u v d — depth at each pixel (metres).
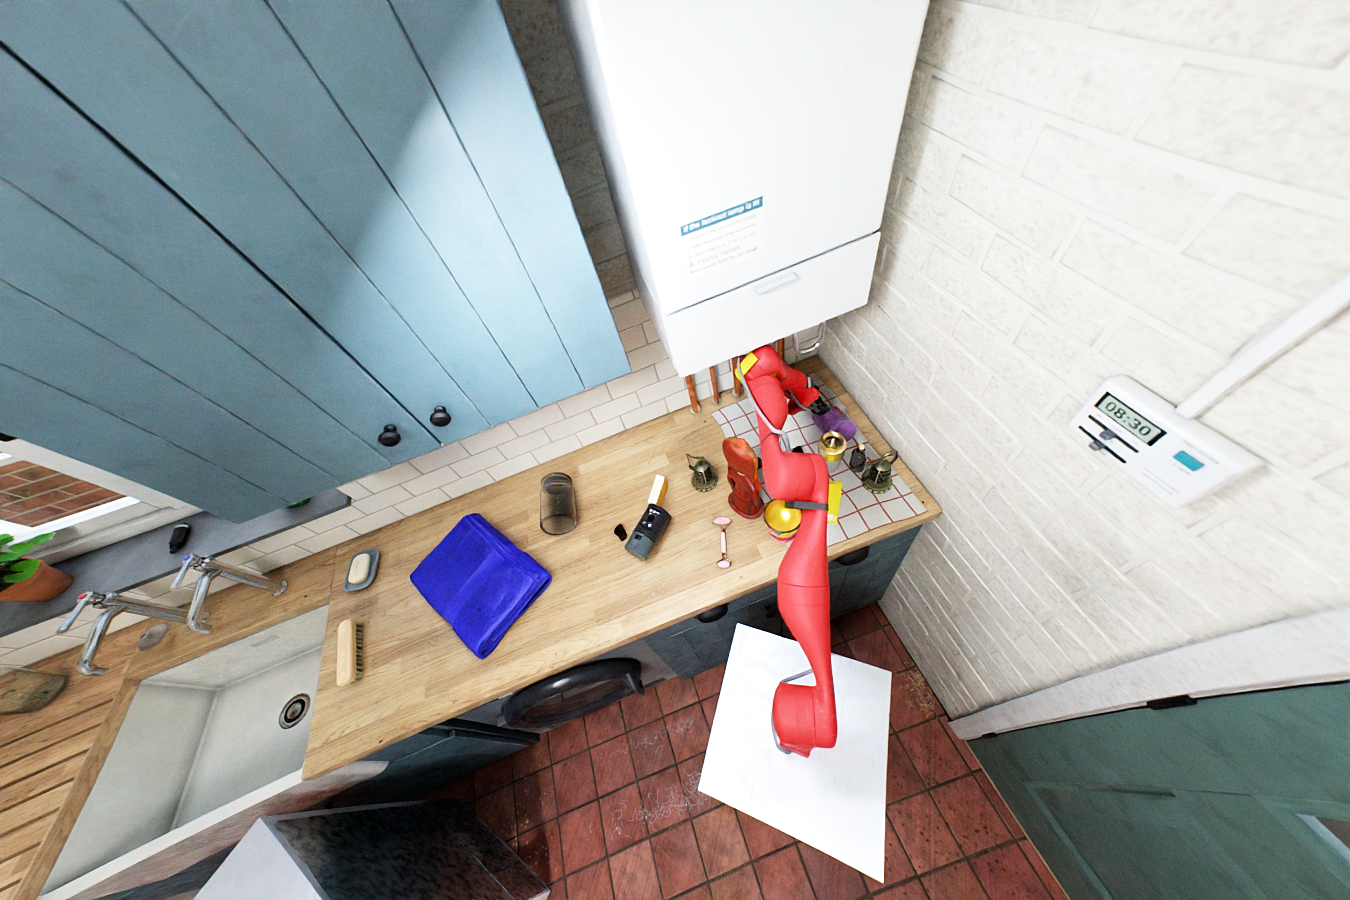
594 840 1.722
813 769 1.045
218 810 1.218
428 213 0.623
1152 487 0.667
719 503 1.341
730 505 1.320
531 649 1.221
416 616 1.341
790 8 0.604
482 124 0.572
